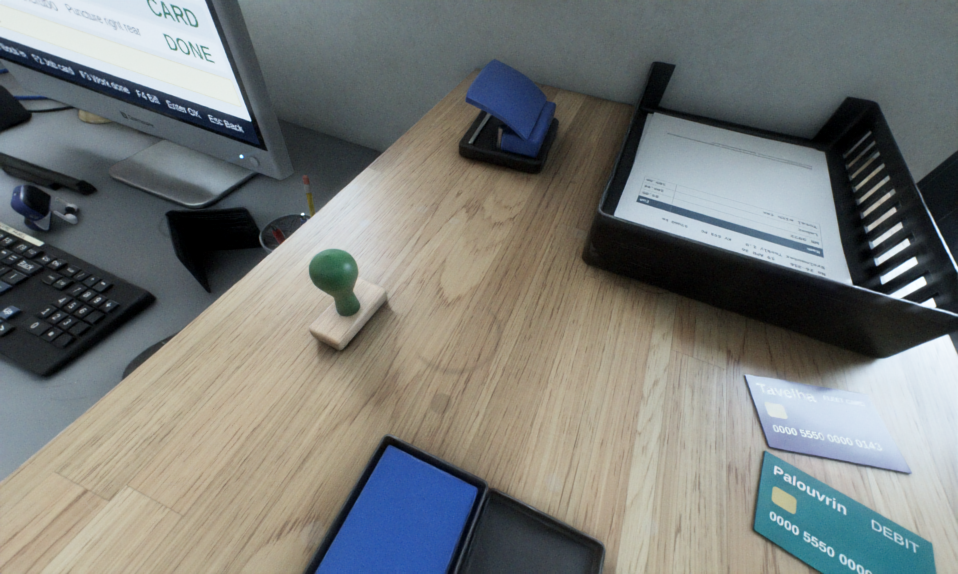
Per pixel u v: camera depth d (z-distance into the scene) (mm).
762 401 284
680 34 496
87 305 536
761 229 391
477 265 354
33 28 597
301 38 721
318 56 734
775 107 513
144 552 212
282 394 268
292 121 888
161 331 536
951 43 423
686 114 539
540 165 442
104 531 217
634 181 431
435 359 291
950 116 462
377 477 226
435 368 286
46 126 811
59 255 583
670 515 236
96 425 250
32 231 635
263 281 328
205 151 636
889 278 374
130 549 213
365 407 265
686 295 341
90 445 243
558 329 315
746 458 260
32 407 468
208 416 256
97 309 533
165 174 726
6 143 768
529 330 312
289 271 336
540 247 374
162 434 248
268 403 263
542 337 309
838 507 244
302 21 696
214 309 308
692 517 236
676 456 257
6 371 493
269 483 234
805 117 509
